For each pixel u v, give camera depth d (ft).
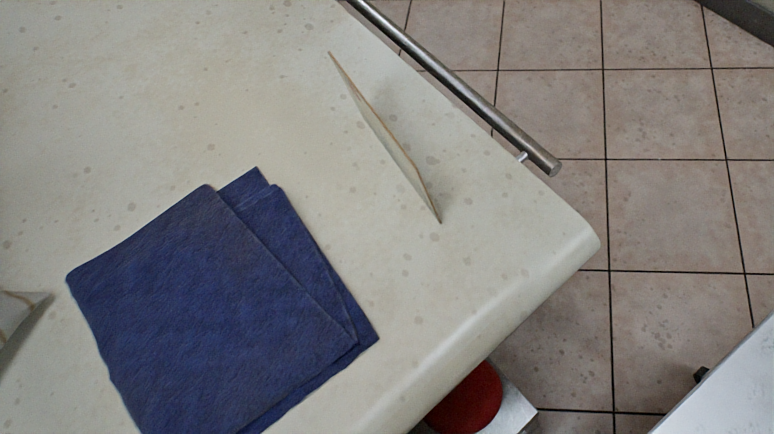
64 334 1.147
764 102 4.972
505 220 1.212
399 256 1.186
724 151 4.745
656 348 3.948
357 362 1.077
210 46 1.550
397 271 1.168
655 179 4.647
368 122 1.313
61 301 1.185
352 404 1.038
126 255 1.185
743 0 5.199
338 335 1.049
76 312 1.170
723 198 4.515
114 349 1.079
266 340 1.058
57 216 1.296
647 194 4.580
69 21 1.644
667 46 5.386
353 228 1.227
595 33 5.538
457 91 1.724
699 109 4.981
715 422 1.080
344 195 1.273
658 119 4.956
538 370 3.926
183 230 1.198
